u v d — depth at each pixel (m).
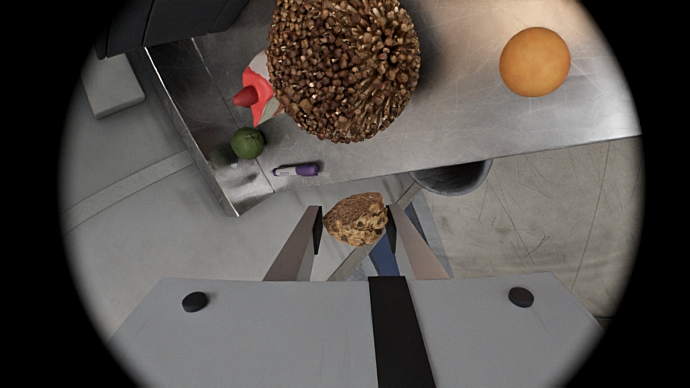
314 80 0.200
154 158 0.486
